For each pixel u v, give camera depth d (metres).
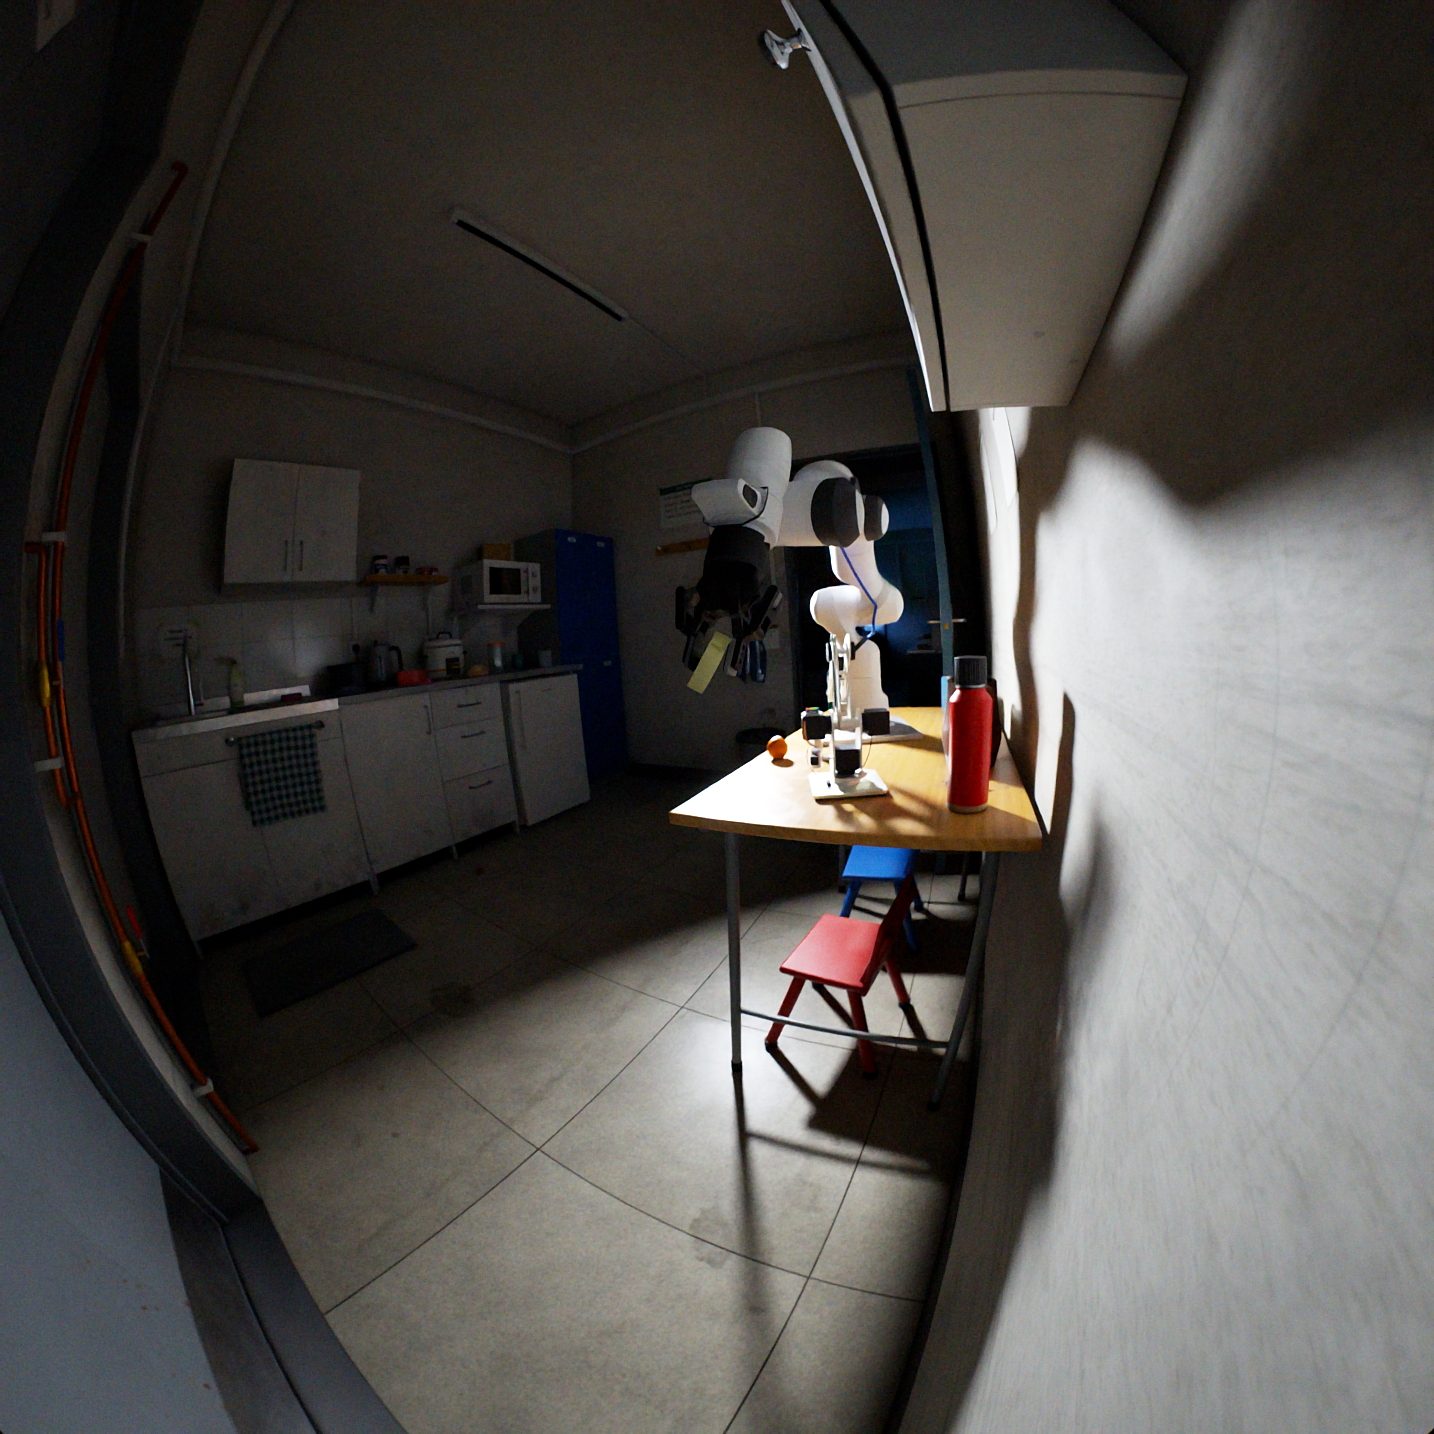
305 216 0.767
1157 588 0.220
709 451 3.049
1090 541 0.356
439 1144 0.566
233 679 1.418
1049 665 0.599
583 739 3.168
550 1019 1.065
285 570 1.514
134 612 0.961
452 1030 0.951
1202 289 0.083
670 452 3.190
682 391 3.089
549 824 2.649
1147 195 0.079
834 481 0.605
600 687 3.337
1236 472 0.109
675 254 1.687
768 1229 0.446
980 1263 0.186
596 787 3.330
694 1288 0.327
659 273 1.828
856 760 0.832
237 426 1.306
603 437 3.410
